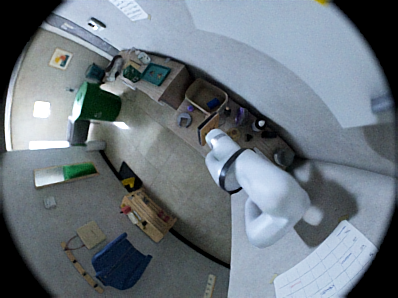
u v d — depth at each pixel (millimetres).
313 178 355
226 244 1535
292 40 61
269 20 54
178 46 368
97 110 1393
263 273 233
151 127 1702
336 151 211
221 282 1112
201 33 229
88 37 445
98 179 1506
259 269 266
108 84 1994
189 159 1581
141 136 1764
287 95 261
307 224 245
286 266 186
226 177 248
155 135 1691
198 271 1198
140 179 1835
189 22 192
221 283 1091
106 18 172
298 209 133
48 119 1147
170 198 1708
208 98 650
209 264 1413
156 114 1665
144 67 592
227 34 123
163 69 554
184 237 1717
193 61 454
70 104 1631
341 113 75
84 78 1576
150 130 1710
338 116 85
